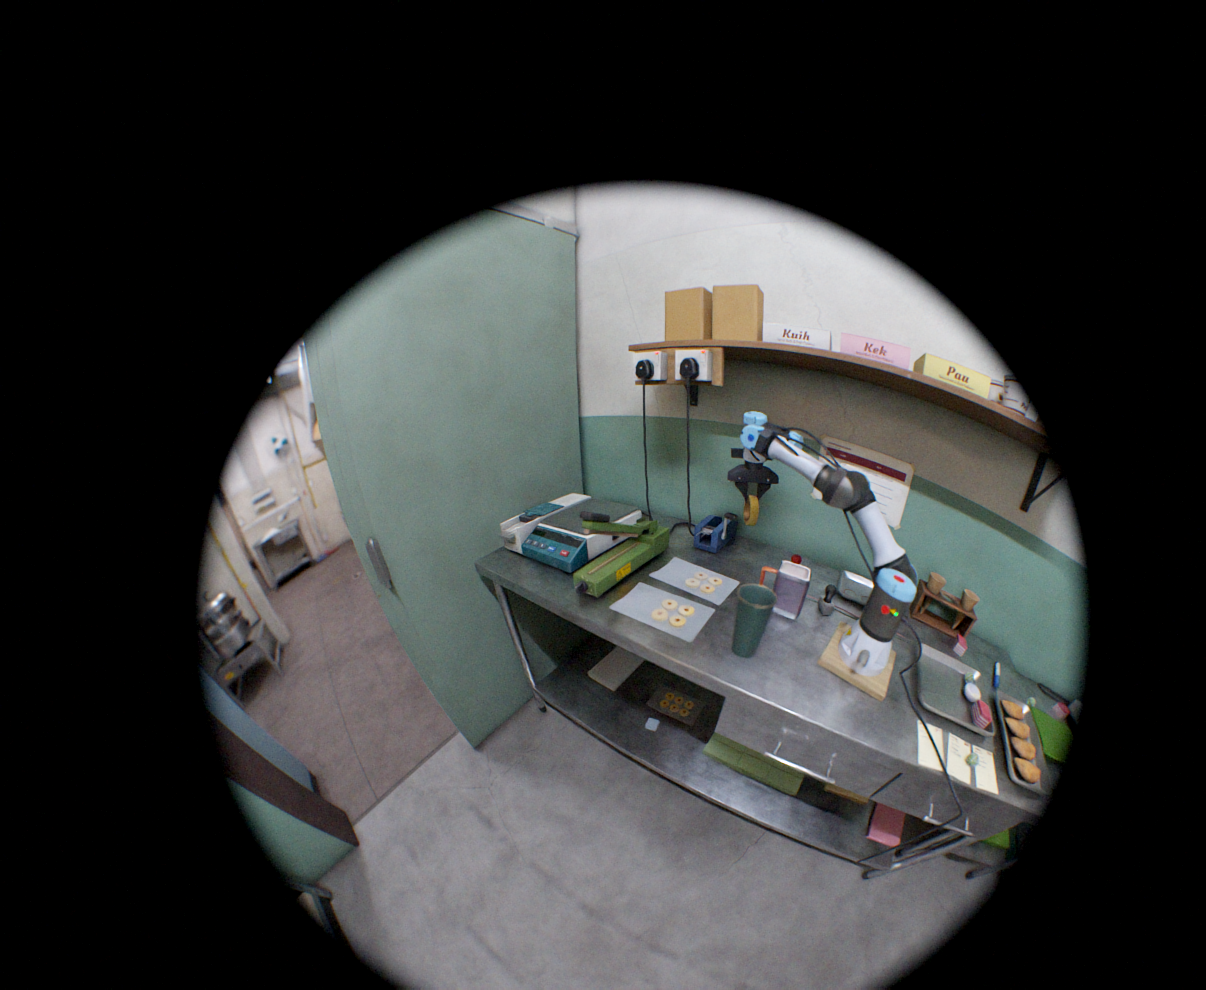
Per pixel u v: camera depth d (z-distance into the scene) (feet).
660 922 2.488
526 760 4.256
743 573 2.910
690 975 1.900
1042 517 1.184
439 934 1.968
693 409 2.966
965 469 1.590
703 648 2.155
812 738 1.747
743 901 2.625
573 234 1.787
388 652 5.877
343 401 1.335
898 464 2.034
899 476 2.090
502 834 3.300
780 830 2.814
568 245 1.842
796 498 2.922
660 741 3.818
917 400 1.567
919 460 1.874
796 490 2.872
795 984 1.599
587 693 4.404
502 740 4.491
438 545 2.855
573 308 2.547
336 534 11.764
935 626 2.248
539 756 4.327
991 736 1.220
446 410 2.214
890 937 1.718
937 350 1.158
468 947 1.935
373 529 2.139
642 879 2.957
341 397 1.301
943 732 1.420
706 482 3.436
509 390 2.653
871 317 1.335
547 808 3.688
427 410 2.050
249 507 6.518
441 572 3.010
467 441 2.595
